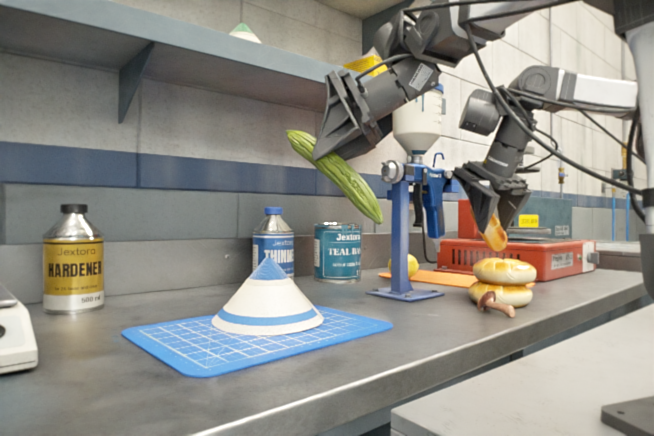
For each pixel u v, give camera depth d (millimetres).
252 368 432
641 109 368
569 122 2198
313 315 594
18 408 330
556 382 417
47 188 747
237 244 963
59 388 371
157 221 872
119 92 812
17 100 715
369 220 1261
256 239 907
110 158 813
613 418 323
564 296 824
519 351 641
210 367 426
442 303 759
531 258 1016
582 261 1143
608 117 2593
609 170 2605
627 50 2854
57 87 754
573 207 2244
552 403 370
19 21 598
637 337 569
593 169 2427
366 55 1249
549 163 2044
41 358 447
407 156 1349
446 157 1504
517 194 765
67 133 766
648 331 598
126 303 734
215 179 952
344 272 977
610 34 2628
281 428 344
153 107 864
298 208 1098
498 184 741
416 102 812
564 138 2157
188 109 911
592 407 360
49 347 485
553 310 702
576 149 2260
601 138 2511
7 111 706
